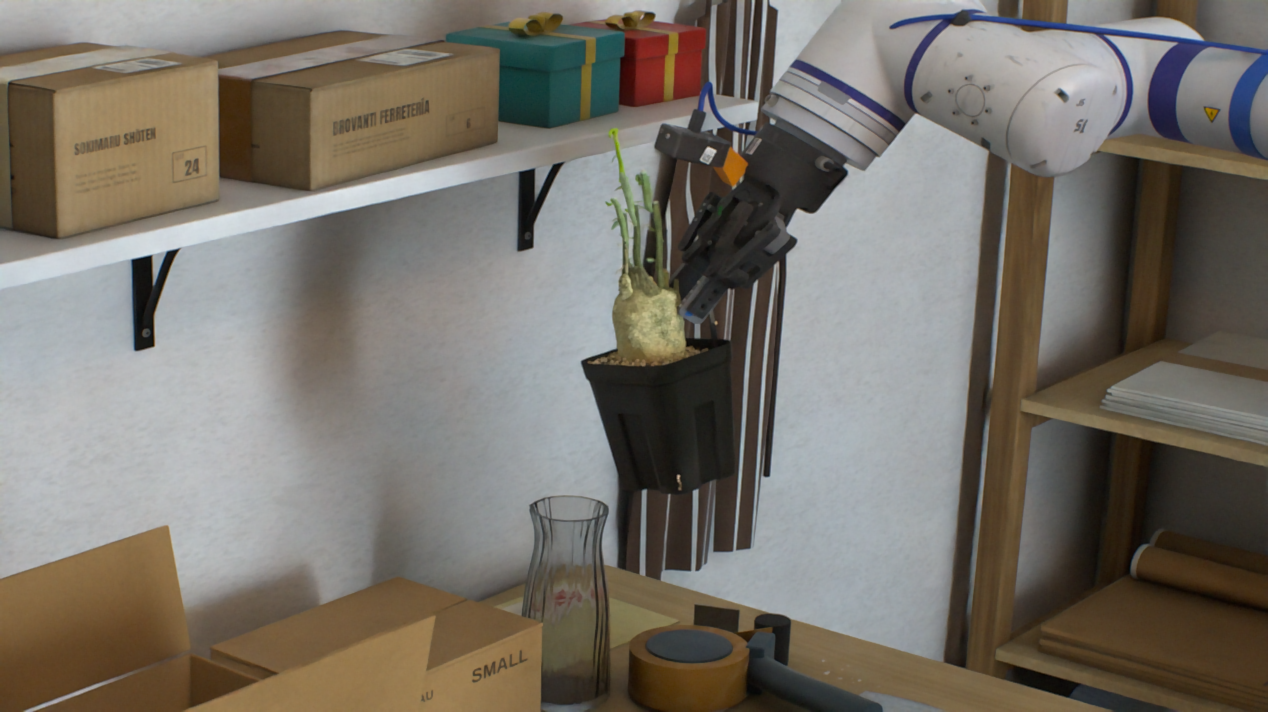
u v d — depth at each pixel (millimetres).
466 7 2263
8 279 1672
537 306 2451
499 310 2407
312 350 2219
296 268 2178
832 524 2987
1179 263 3390
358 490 2313
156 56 1823
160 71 1772
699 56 2303
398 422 2334
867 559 3073
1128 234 3413
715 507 2765
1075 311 3344
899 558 3135
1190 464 3460
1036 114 1792
